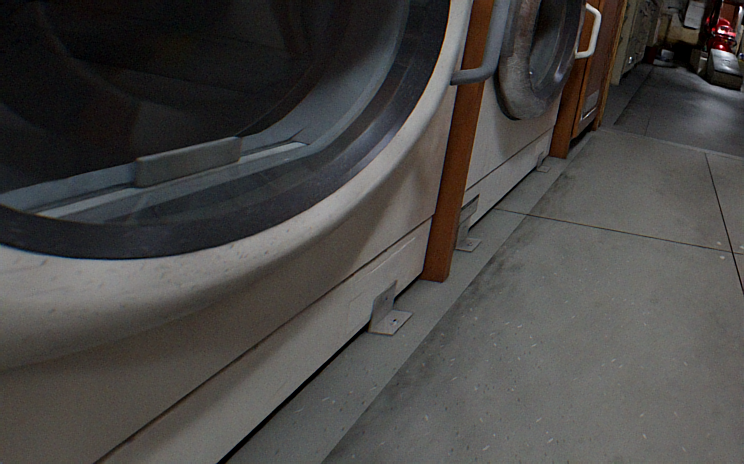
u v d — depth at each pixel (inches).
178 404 11.52
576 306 25.16
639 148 61.93
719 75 206.34
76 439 9.28
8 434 8.16
